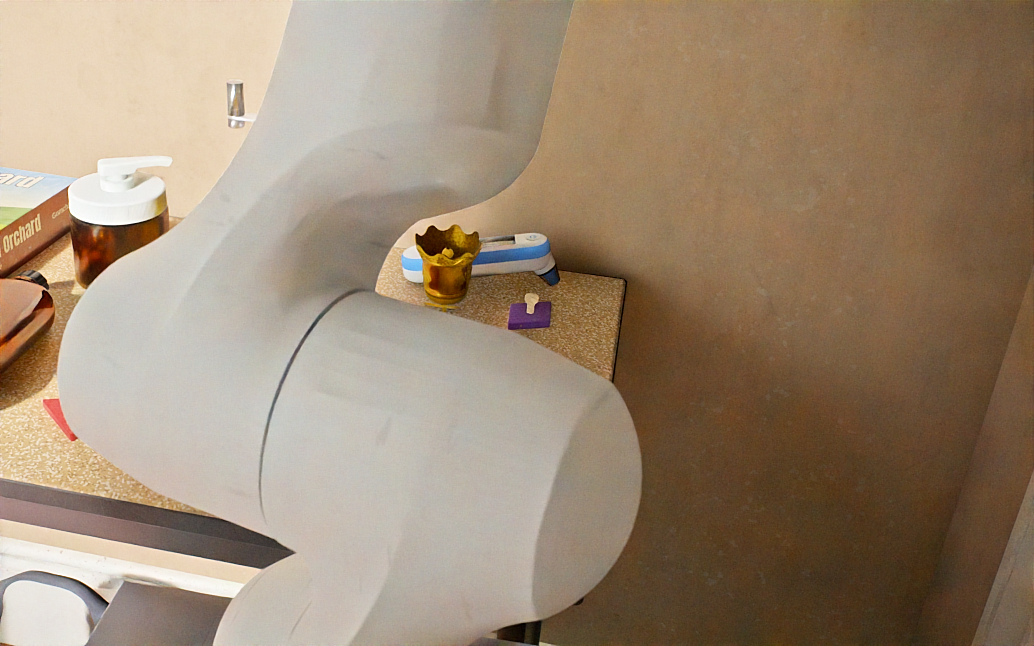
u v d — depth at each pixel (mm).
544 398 399
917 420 1186
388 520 399
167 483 452
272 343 425
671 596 1354
